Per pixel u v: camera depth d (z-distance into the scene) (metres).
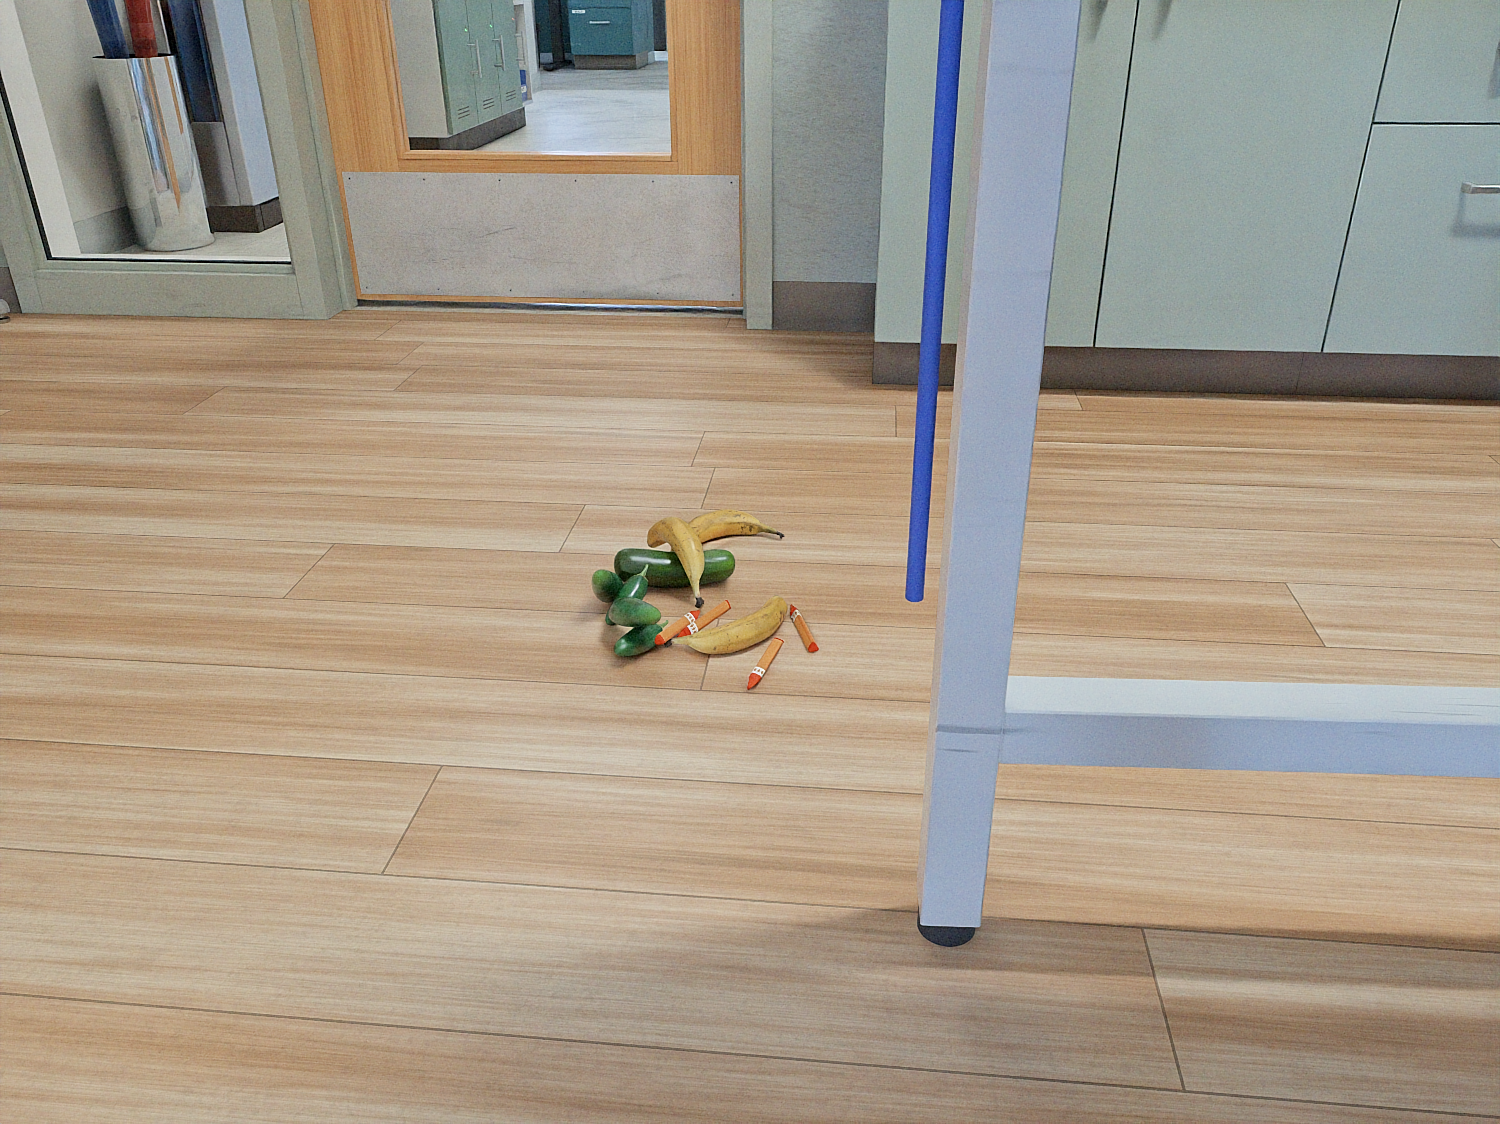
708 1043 0.834
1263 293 1.905
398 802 1.077
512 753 1.142
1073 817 1.051
